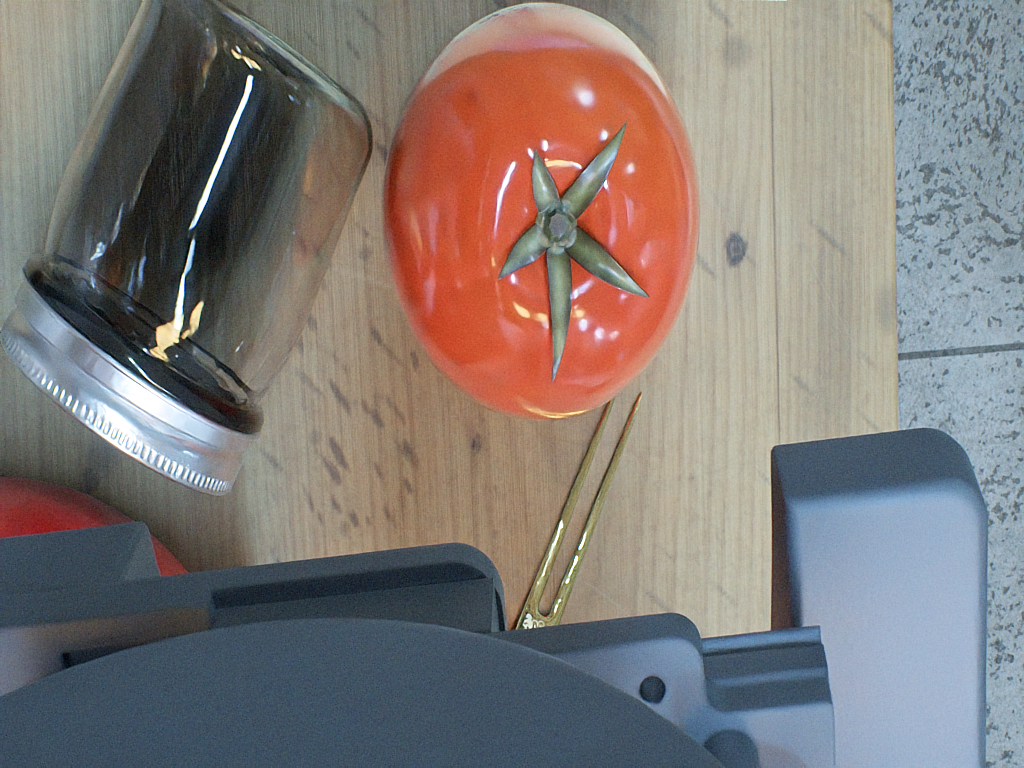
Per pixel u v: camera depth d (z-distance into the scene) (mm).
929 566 176
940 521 174
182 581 175
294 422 523
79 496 468
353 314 521
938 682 181
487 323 443
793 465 178
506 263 436
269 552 526
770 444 537
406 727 81
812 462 178
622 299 444
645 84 452
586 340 445
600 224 440
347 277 519
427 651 85
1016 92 1453
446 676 84
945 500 173
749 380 534
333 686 84
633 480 534
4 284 510
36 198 508
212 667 87
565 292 439
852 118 528
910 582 176
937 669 180
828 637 179
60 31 504
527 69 441
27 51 504
